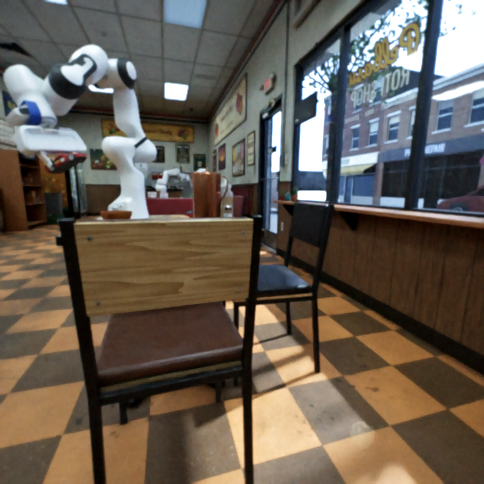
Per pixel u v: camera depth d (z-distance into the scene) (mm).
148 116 8985
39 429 1037
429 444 1001
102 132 8674
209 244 603
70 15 4008
